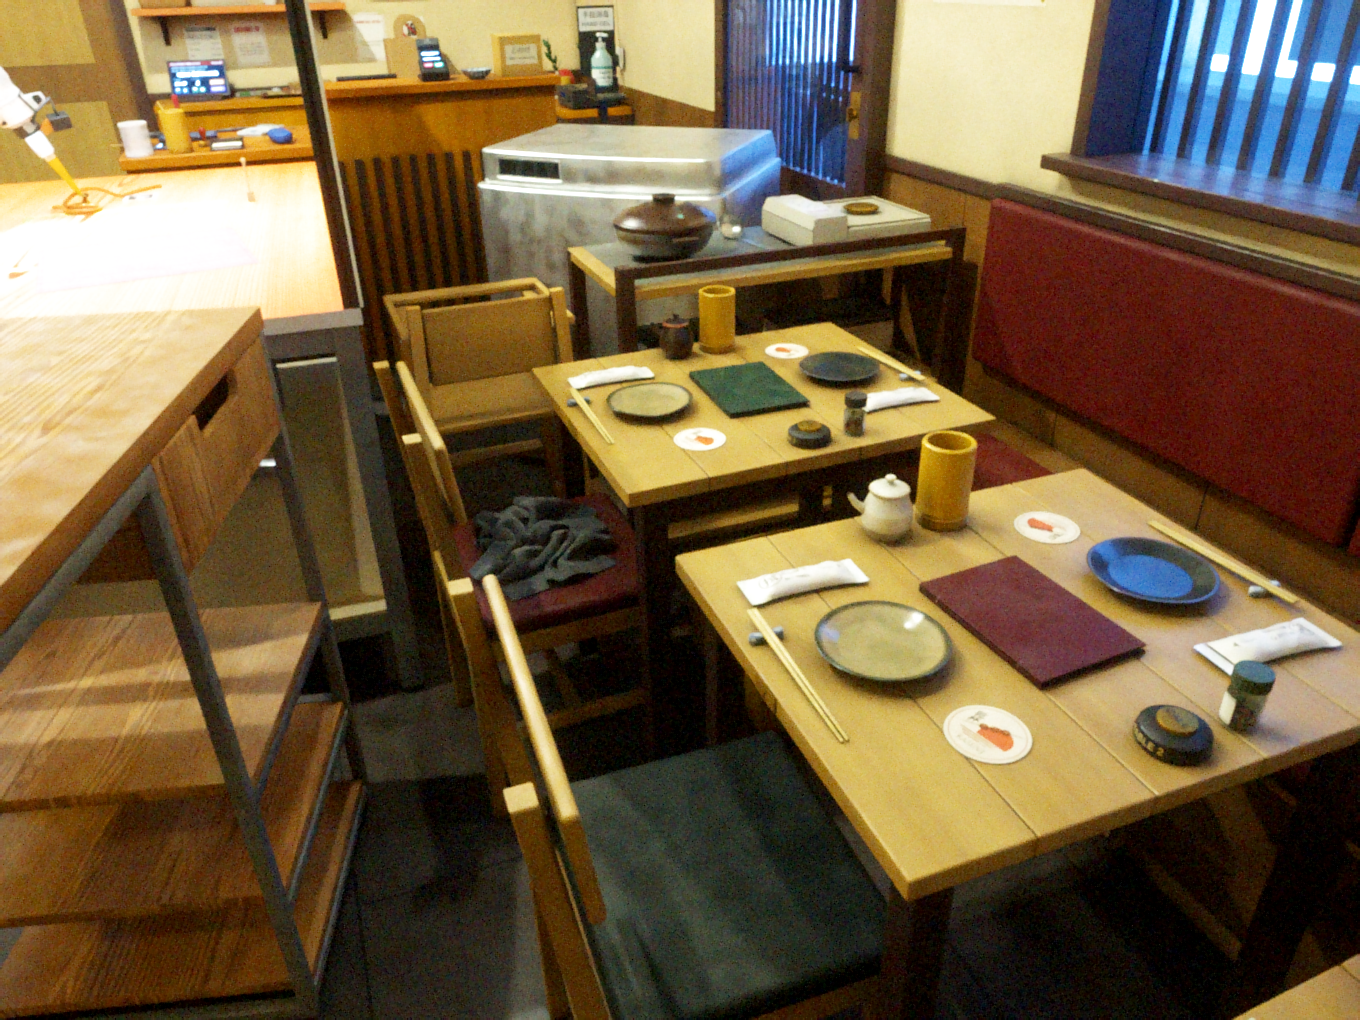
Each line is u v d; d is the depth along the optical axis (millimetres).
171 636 1607
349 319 1781
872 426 1732
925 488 1394
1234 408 1782
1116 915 1660
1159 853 1658
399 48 4655
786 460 1626
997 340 2366
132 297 1864
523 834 837
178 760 1352
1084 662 1122
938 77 2459
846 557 1353
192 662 1190
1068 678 1112
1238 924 1525
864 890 1176
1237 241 1768
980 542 1381
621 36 4519
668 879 1196
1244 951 1347
